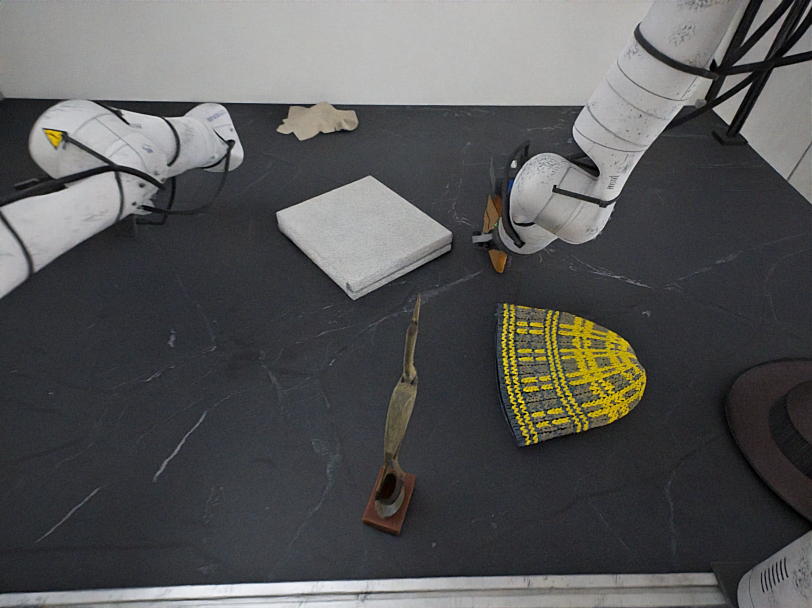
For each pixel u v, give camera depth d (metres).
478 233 0.789
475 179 1.125
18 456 0.645
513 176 0.729
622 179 0.484
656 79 0.416
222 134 0.819
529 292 0.875
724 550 0.585
